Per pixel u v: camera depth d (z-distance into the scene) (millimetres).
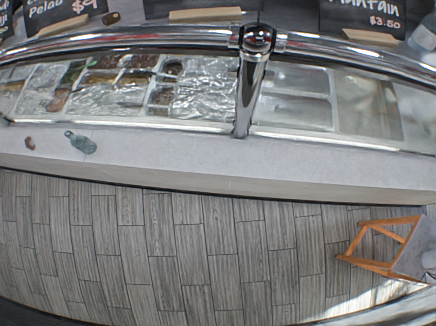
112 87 1064
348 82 1270
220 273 1697
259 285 1668
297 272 1694
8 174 1888
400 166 969
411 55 460
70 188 1862
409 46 470
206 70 1084
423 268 970
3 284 1557
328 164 971
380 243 1740
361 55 424
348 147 991
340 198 1587
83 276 1660
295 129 1011
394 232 1762
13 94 1074
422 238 1021
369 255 1715
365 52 420
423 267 972
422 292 1483
